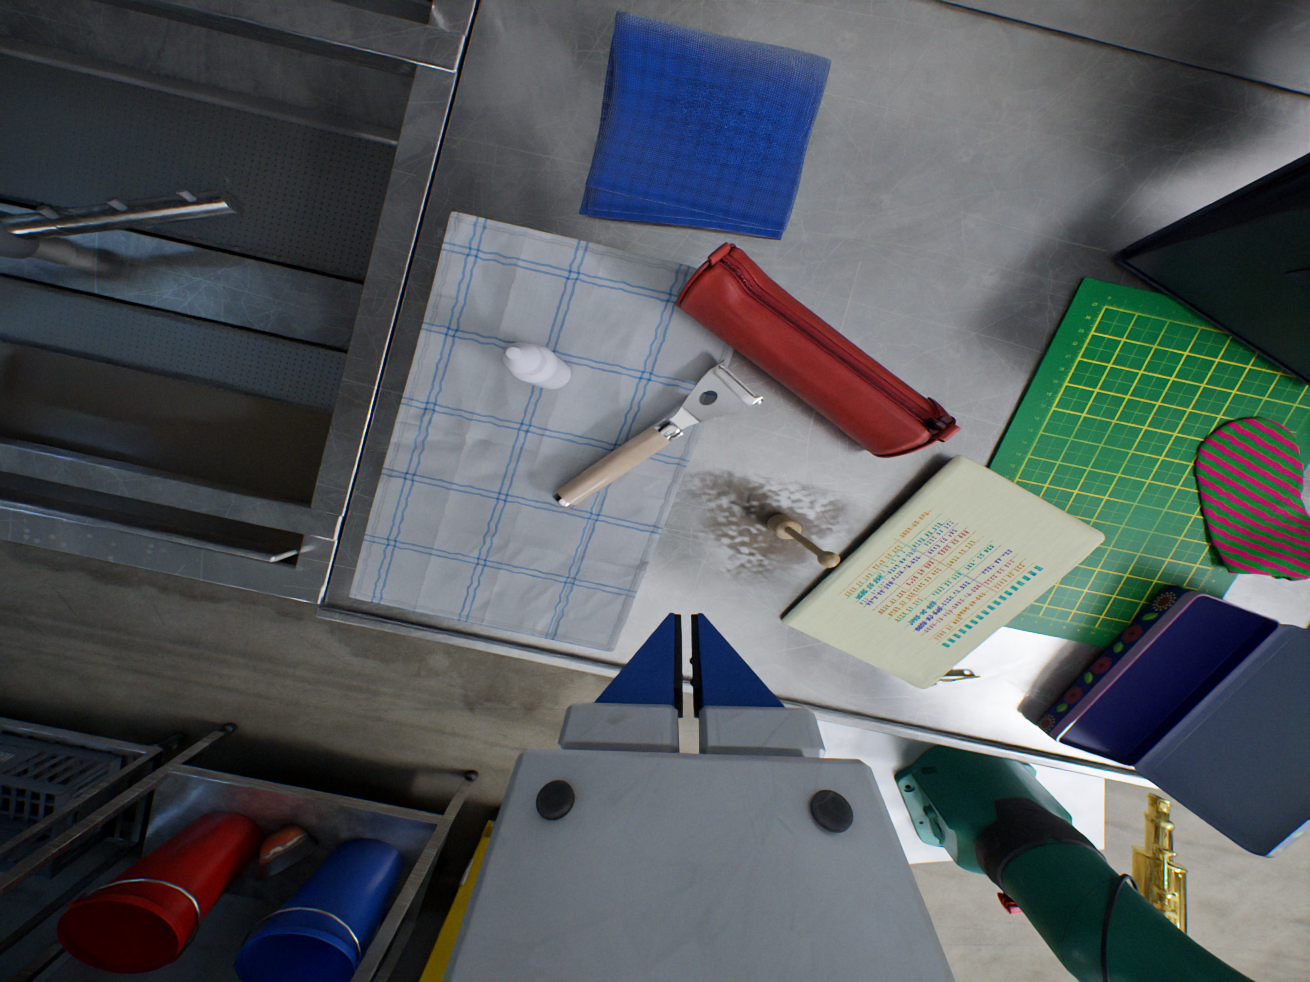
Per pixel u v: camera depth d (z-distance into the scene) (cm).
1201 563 35.7
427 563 36.7
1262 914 152.0
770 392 33.9
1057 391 33.4
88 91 39.2
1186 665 36.1
